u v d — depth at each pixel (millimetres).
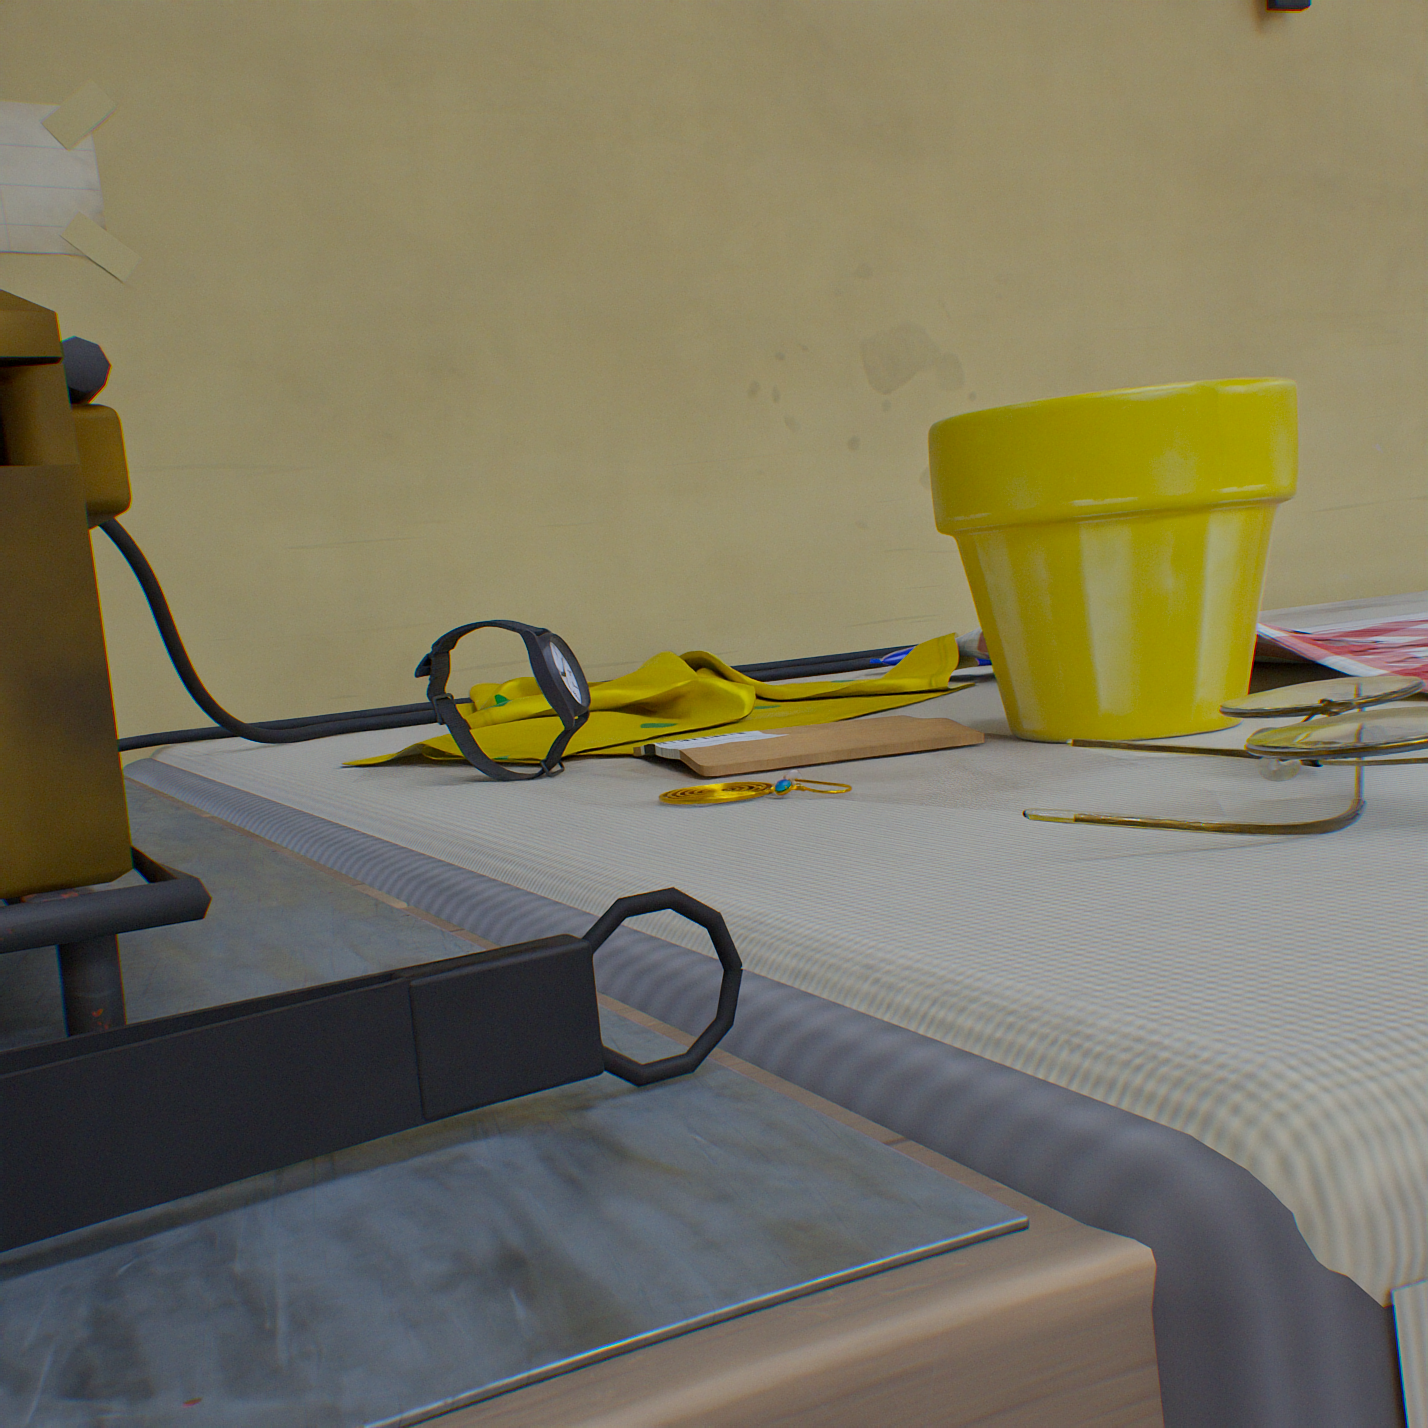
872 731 504
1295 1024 193
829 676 890
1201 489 450
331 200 913
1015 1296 159
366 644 928
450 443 946
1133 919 252
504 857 381
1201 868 286
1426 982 206
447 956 321
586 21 974
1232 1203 168
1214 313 1186
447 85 940
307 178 908
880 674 867
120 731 874
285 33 901
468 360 949
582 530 983
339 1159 209
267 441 902
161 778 737
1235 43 1183
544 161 965
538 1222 182
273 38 899
